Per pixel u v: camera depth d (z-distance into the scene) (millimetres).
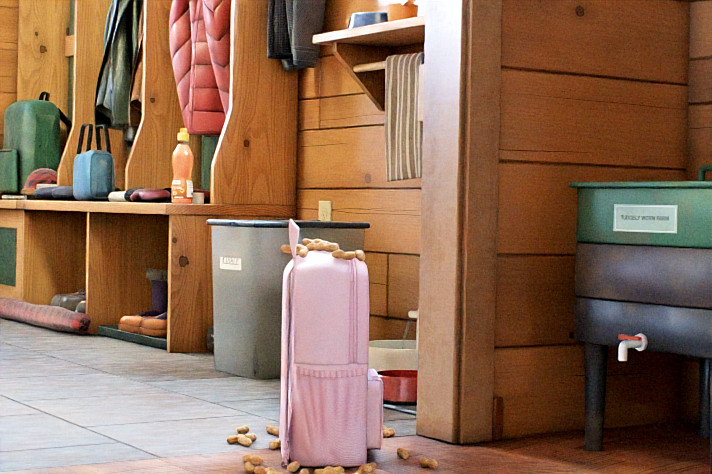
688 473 2406
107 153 4803
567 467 2445
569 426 2834
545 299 2788
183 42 4691
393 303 3947
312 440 2373
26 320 5006
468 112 2648
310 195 4338
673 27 2970
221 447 2578
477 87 2656
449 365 2673
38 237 5306
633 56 2906
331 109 4234
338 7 4206
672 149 2978
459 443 2667
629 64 2900
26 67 5938
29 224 5284
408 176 3645
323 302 2407
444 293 2688
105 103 5226
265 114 4337
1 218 5494
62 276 5364
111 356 4061
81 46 5380
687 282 2381
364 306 2428
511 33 2720
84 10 5382
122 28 5230
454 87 2665
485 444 2671
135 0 5243
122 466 2368
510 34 2719
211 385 3461
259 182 4332
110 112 5319
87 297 4728
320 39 3873
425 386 2739
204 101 4548
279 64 4360
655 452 2614
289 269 2451
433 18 2724
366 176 4070
